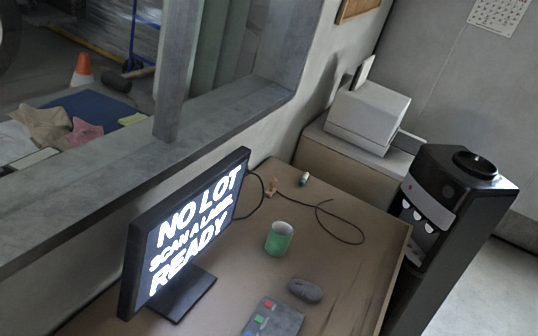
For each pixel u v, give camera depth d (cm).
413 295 203.6
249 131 165.6
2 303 86.3
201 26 167.1
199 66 175.0
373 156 234.2
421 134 345.9
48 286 96.8
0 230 87.1
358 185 237.4
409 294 202.8
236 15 177.9
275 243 144.7
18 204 93.8
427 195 187.8
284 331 121.8
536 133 315.5
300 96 207.3
